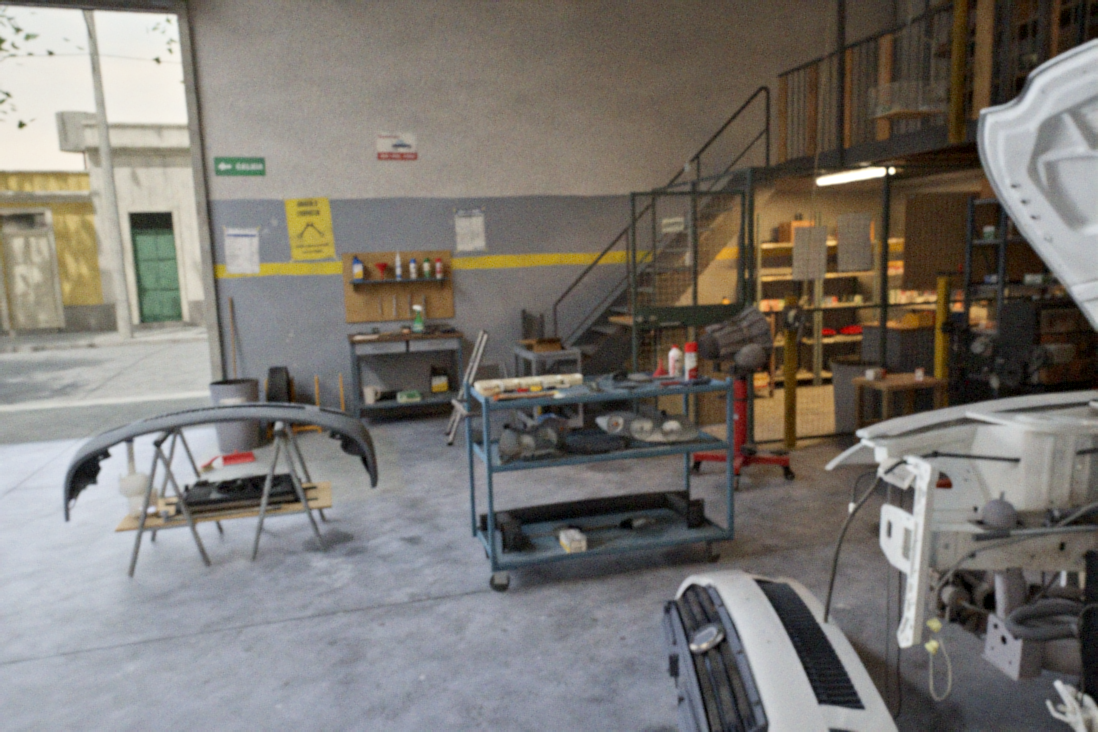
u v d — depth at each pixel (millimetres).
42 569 4521
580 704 2958
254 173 7928
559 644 3413
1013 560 2413
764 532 4663
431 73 8253
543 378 4384
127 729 2925
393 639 3514
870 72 9546
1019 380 4577
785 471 5649
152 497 4511
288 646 3490
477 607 3799
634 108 8852
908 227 6715
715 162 9175
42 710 3079
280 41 7854
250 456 6926
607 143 8820
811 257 6489
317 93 7994
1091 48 1900
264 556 4571
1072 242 2470
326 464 6590
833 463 2659
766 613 2675
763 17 9117
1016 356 4618
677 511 4429
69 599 4094
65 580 4346
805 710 2210
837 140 7319
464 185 8471
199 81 7714
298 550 4644
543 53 8524
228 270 7971
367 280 8223
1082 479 2432
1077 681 3026
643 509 4570
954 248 6855
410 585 4084
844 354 9562
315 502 4676
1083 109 2080
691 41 8931
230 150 7852
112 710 3054
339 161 8121
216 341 7945
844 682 2351
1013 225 6980
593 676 3148
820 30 9316
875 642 3348
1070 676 3061
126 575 4377
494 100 8449
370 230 8278
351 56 8036
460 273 8569
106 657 3468
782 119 8239
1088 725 2166
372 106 8142
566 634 3499
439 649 3408
